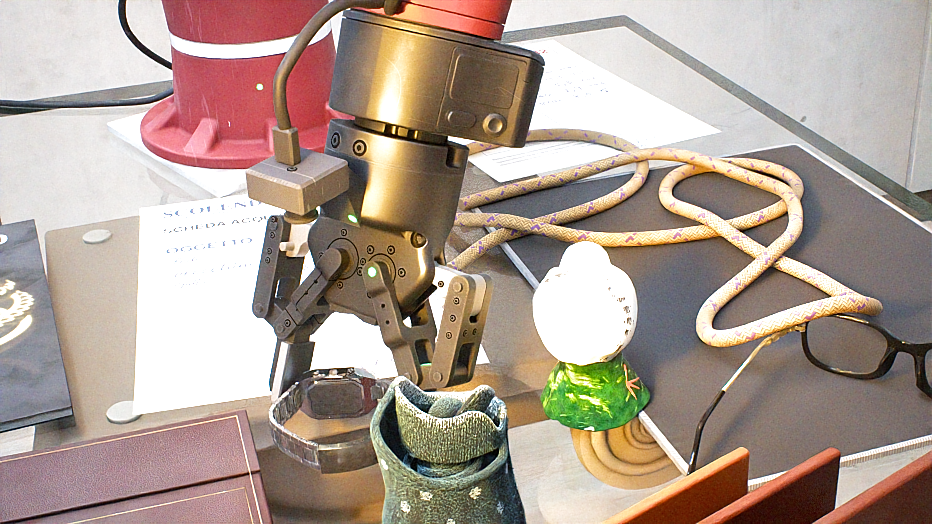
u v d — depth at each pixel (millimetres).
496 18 638
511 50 641
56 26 1910
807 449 668
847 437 676
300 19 1027
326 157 612
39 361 778
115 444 695
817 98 2405
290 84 1038
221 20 1004
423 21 618
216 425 707
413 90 625
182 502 651
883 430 680
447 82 628
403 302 659
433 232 652
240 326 819
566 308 668
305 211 591
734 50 2302
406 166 635
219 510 643
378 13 623
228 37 1011
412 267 653
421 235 651
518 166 1028
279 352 703
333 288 681
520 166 1028
